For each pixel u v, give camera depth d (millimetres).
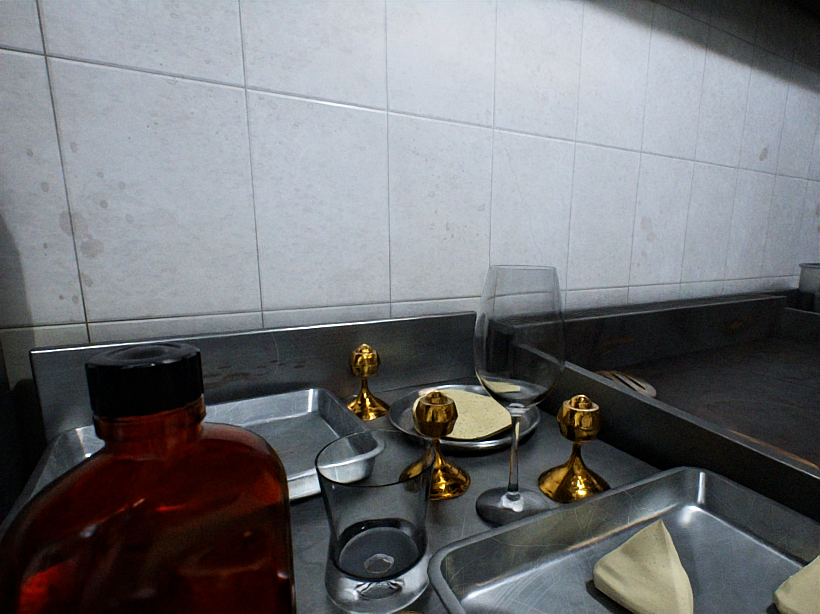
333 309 708
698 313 1011
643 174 1017
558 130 872
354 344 692
